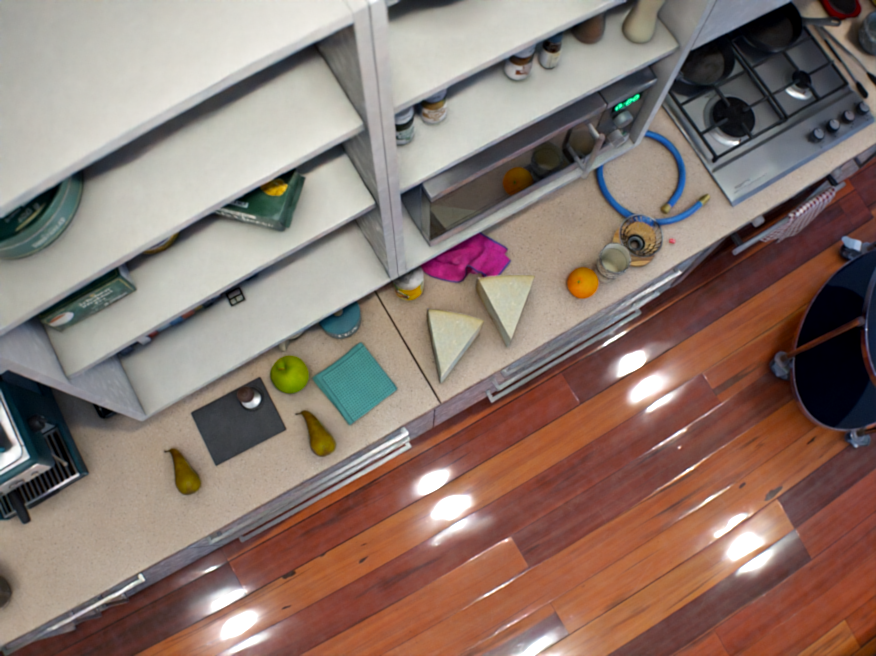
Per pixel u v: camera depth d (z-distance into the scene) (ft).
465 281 7.219
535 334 7.111
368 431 6.940
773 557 9.484
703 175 7.429
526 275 6.860
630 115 5.261
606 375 10.008
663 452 9.793
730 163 7.414
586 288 6.976
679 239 7.292
